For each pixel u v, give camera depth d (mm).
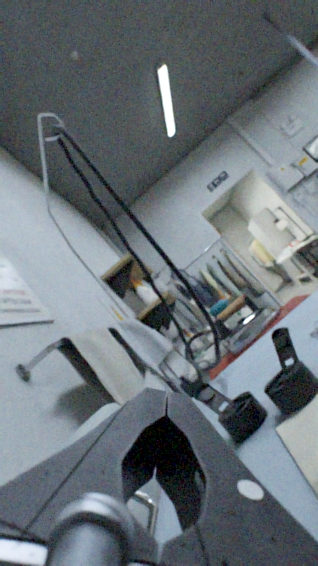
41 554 69
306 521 290
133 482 119
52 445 521
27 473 88
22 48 2088
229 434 532
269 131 5145
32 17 1985
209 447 113
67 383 704
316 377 474
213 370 1191
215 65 3787
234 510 88
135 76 3001
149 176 4916
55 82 2455
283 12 3920
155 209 5225
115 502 69
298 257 7516
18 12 1911
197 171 5206
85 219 4146
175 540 77
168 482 124
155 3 2527
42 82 2378
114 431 112
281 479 364
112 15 2349
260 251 8564
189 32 3046
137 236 5220
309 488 321
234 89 4607
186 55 3277
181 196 5201
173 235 5167
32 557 68
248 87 4878
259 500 93
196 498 103
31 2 1918
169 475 124
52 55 2267
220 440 118
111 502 68
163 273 5137
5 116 2387
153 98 3453
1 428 460
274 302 4946
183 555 74
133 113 3416
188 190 5198
